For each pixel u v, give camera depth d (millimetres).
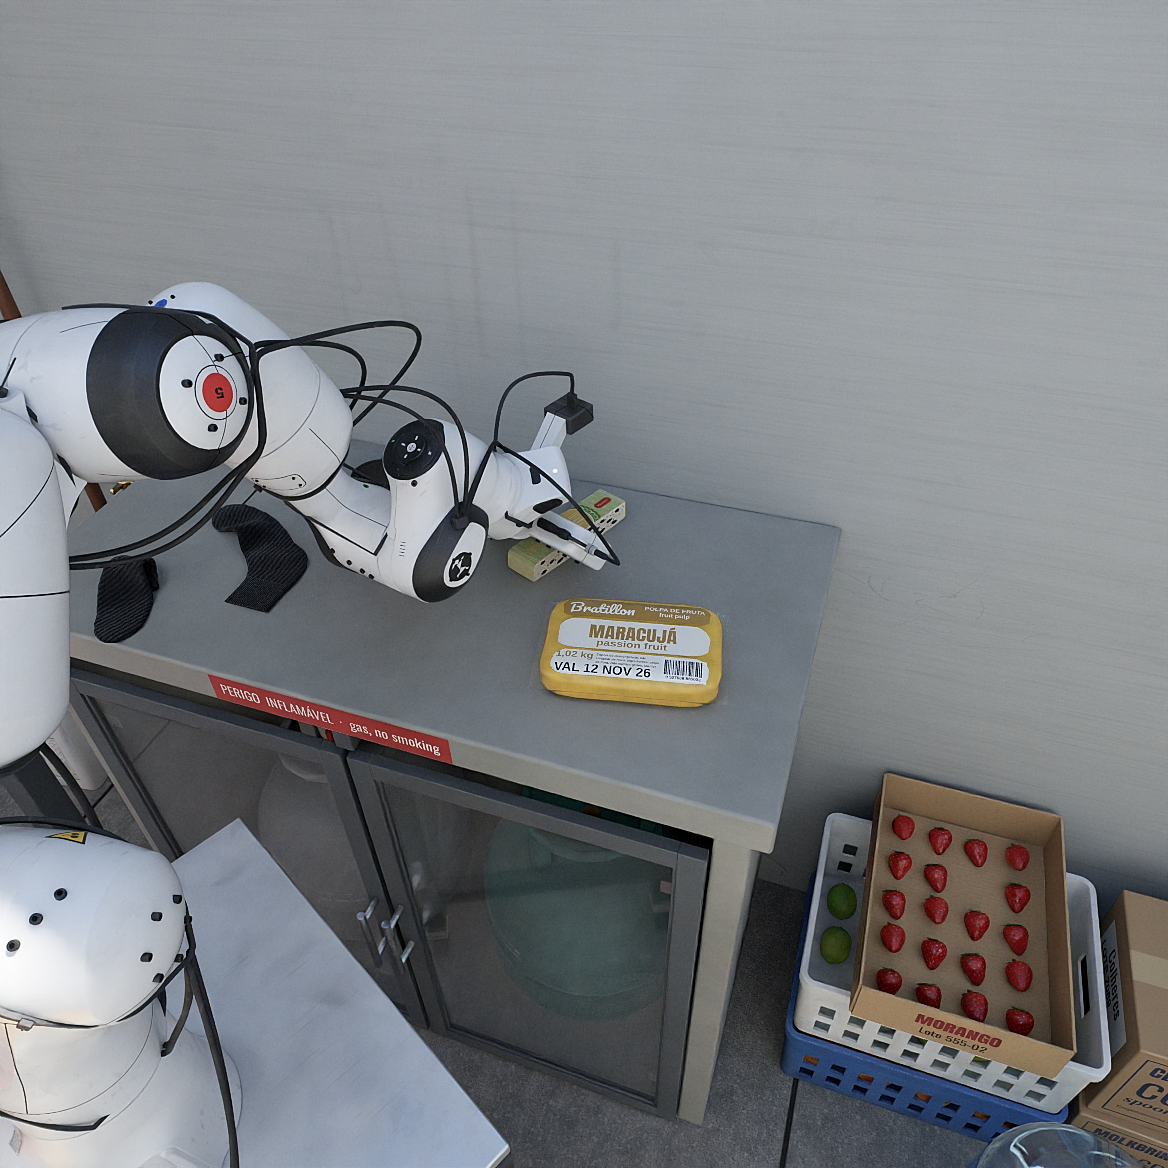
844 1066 1383
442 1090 756
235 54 1042
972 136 848
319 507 894
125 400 503
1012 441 1023
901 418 1050
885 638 1266
